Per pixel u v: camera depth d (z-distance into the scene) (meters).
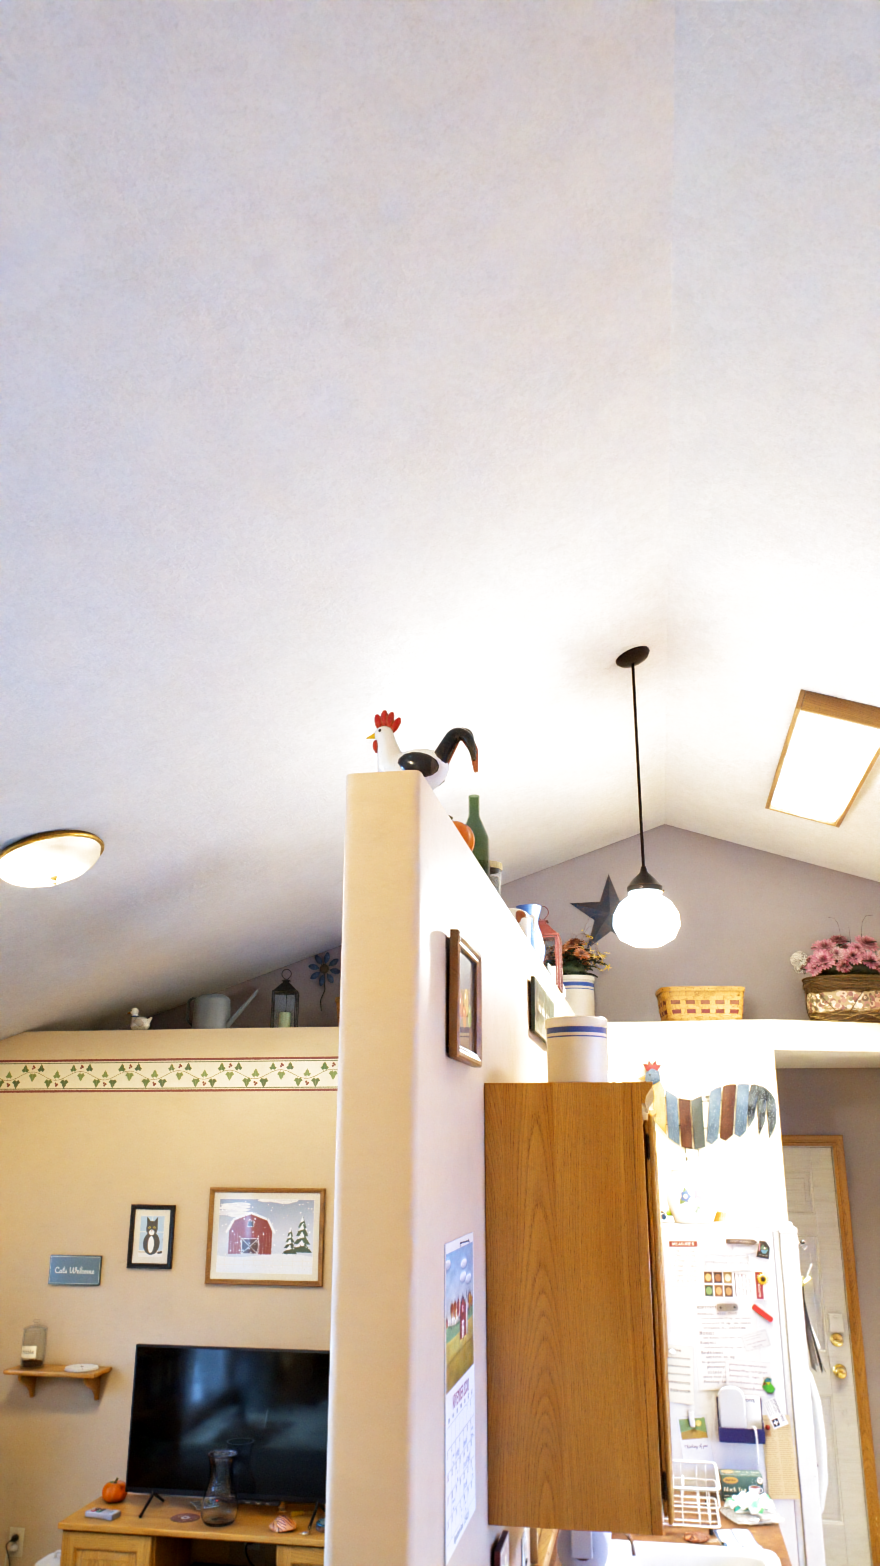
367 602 3.062
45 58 1.522
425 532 2.845
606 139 1.936
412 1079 1.633
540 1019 3.267
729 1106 5.068
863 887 5.859
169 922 4.973
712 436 2.749
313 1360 4.839
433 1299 1.663
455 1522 1.722
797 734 4.167
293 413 2.301
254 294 1.995
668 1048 5.206
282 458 2.415
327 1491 1.496
